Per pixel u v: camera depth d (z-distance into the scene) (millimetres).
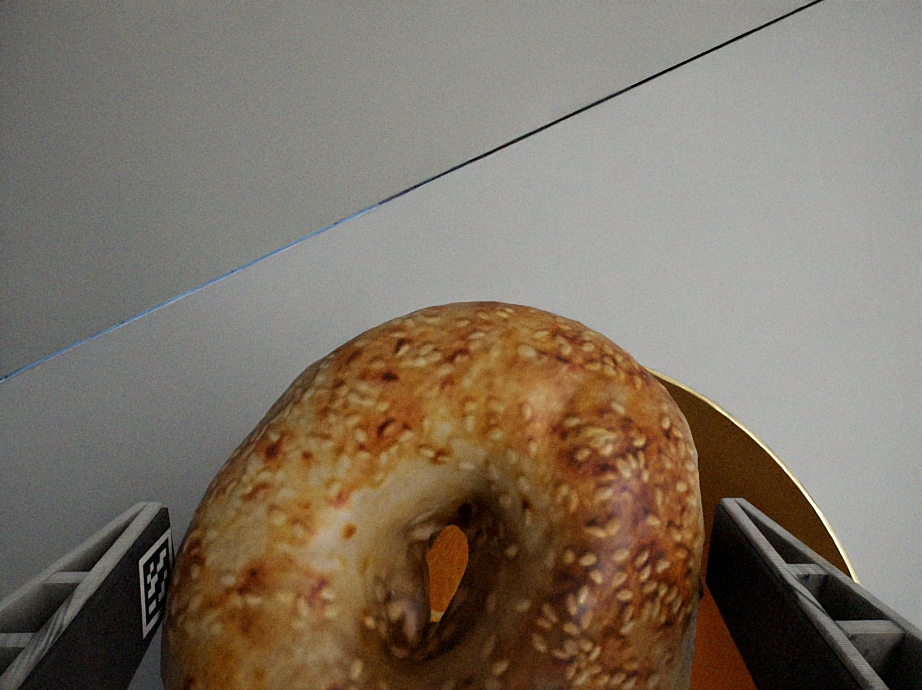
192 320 290
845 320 295
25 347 271
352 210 304
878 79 337
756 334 292
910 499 271
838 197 315
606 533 108
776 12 342
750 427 279
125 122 204
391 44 231
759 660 107
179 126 216
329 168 271
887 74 339
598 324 292
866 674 83
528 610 106
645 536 110
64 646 87
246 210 267
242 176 250
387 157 284
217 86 210
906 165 321
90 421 275
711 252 305
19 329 260
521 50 268
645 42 307
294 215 286
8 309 247
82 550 105
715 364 287
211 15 188
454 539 202
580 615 104
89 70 184
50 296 253
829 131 327
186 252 271
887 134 327
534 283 298
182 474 269
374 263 300
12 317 252
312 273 298
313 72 224
